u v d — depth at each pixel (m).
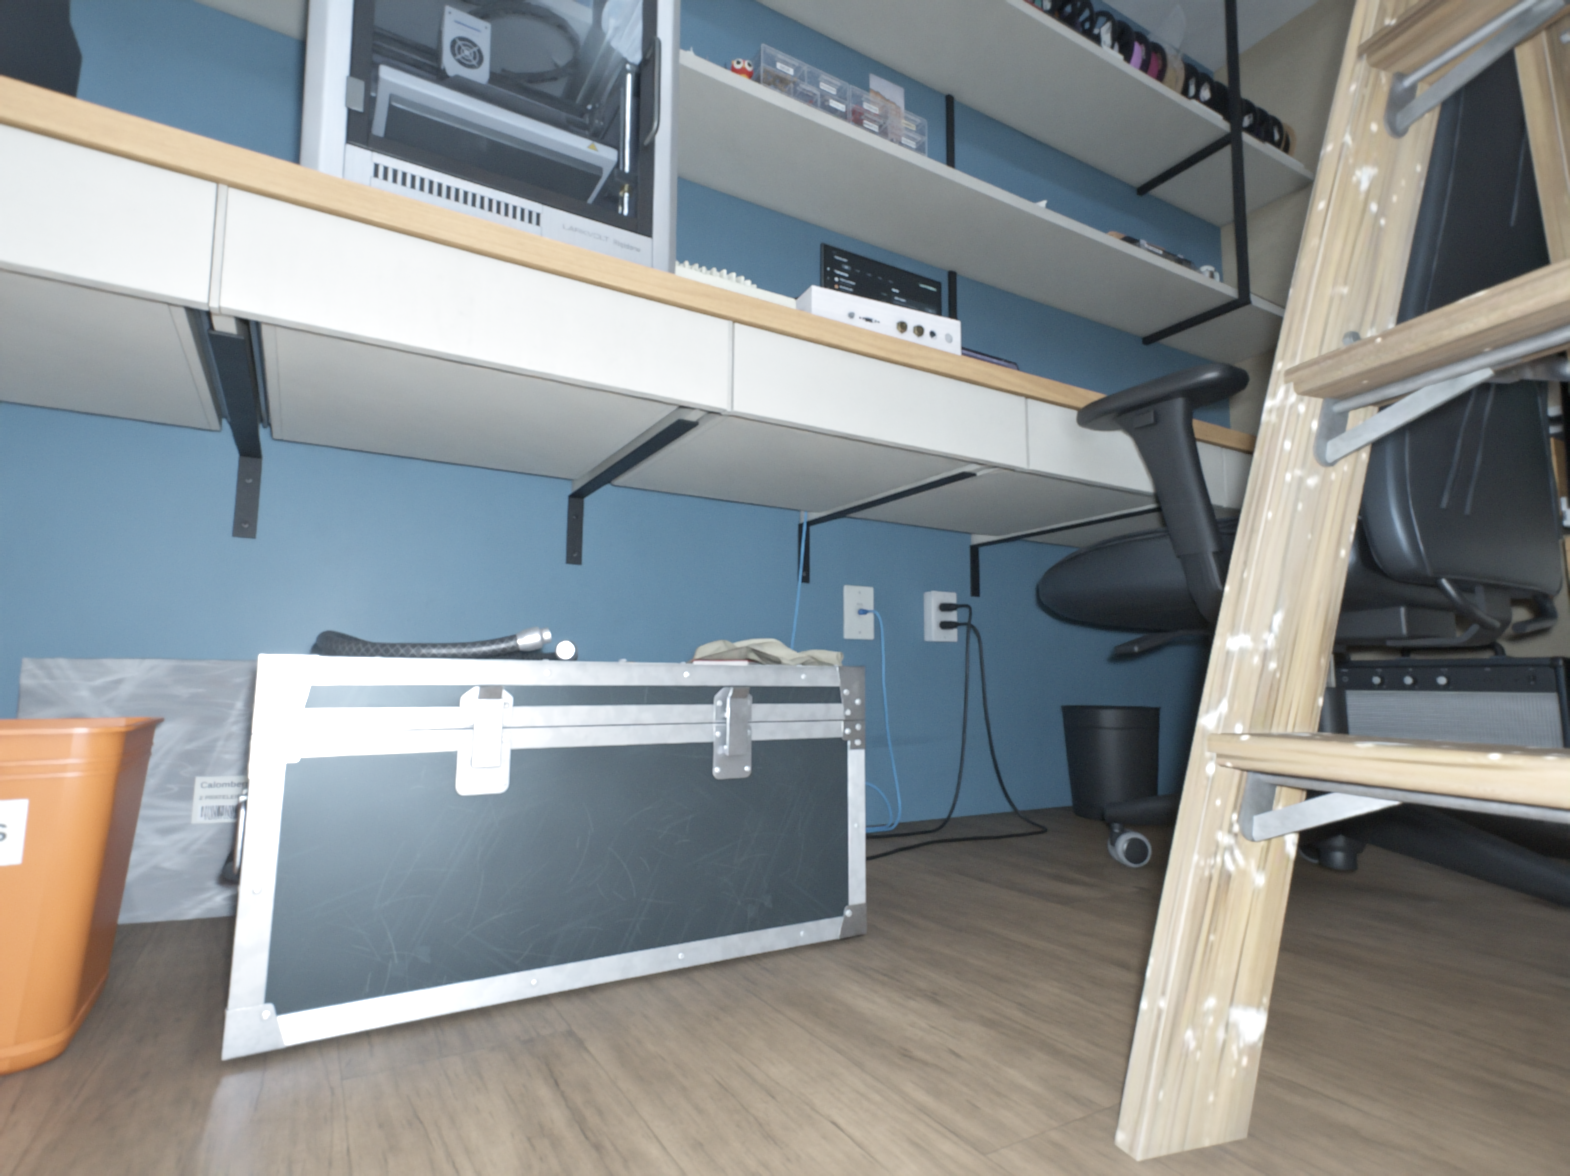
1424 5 0.635
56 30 0.903
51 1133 0.576
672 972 0.876
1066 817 1.928
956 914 1.103
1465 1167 0.544
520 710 0.807
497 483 1.454
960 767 1.774
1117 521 1.739
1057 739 2.120
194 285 0.712
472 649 0.801
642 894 0.854
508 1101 0.609
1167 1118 0.550
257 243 0.739
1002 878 1.311
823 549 1.801
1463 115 0.989
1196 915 0.568
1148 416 1.150
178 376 0.952
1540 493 1.079
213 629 1.224
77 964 0.694
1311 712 0.615
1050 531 1.823
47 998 0.674
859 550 1.852
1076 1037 0.724
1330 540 0.632
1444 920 1.115
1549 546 1.092
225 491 1.248
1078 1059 0.682
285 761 0.704
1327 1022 0.768
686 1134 0.565
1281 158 2.414
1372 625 1.120
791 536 1.761
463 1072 0.654
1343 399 0.632
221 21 1.311
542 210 0.896
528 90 1.205
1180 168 2.402
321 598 1.298
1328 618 0.626
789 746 0.962
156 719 0.840
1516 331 0.520
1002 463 1.202
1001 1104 0.608
